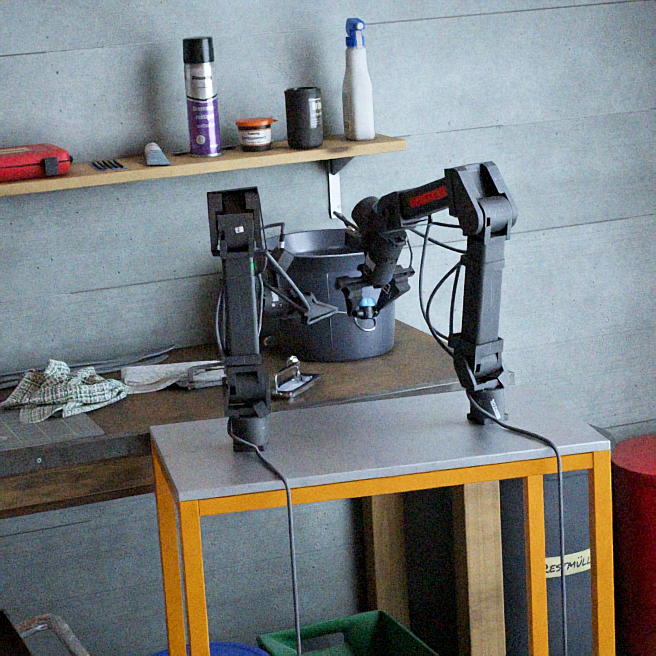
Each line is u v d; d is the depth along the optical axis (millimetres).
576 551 3973
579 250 4310
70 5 3757
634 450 4266
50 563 3965
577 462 3072
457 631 4167
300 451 3116
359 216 3405
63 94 3785
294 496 2981
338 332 3760
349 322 3756
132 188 3878
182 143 3900
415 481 3019
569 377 4364
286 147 3865
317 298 3742
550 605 3983
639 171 4331
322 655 4101
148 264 3923
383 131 4067
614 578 4519
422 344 3884
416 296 4173
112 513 3997
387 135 4072
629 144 4307
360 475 2996
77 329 3891
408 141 4095
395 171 4097
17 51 3734
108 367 3835
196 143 3784
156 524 4040
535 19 4155
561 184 4260
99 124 3825
